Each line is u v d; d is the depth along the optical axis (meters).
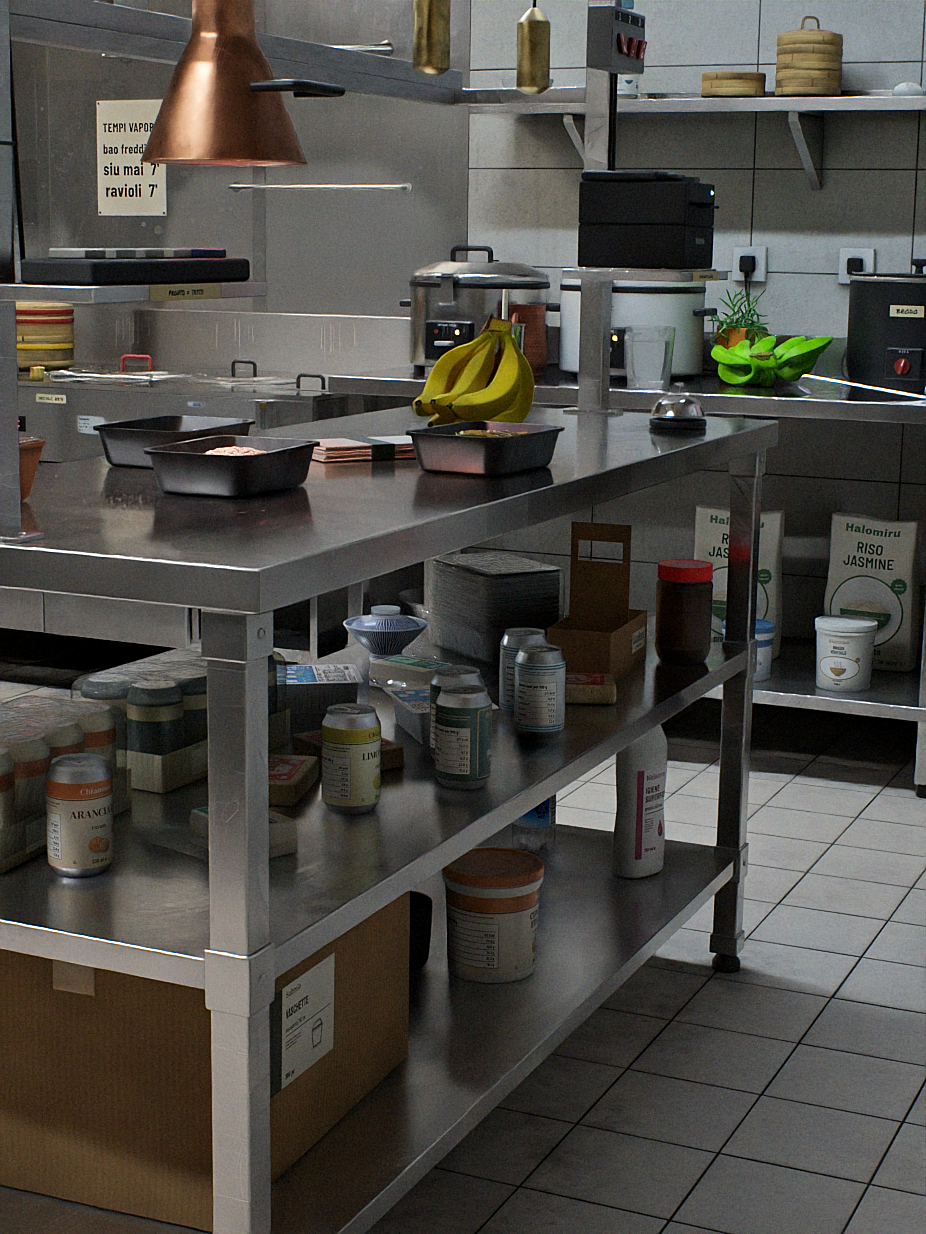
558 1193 2.461
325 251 5.348
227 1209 1.784
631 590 5.140
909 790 4.300
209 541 1.790
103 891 1.928
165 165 5.506
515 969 2.620
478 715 2.283
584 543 5.174
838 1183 2.496
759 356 4.378
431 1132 2.178
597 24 2.937
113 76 5.534
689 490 5.029
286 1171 2.081
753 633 3.129
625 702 2.747
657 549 5.092
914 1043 2.939
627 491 2.465
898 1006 3.081
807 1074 2.824
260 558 1.701
